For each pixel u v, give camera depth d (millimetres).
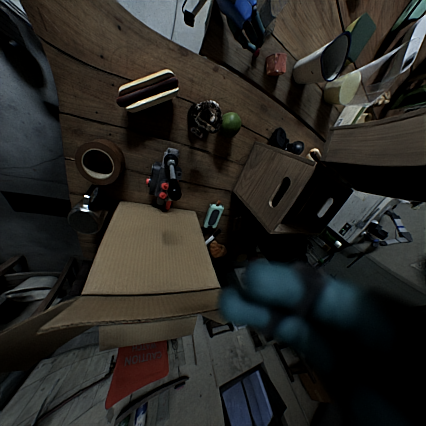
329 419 1310
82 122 278
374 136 162
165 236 364
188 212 507
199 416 1090
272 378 1459
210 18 272
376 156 159
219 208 526
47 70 655
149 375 467
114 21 208
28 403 958
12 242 1129
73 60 219
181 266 304
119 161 319
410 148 135
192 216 494
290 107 465
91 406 983
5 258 1205
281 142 410
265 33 261
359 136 180
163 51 251
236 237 710
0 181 857
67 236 1287
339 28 354
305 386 1428
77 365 1088
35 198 985
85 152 281
